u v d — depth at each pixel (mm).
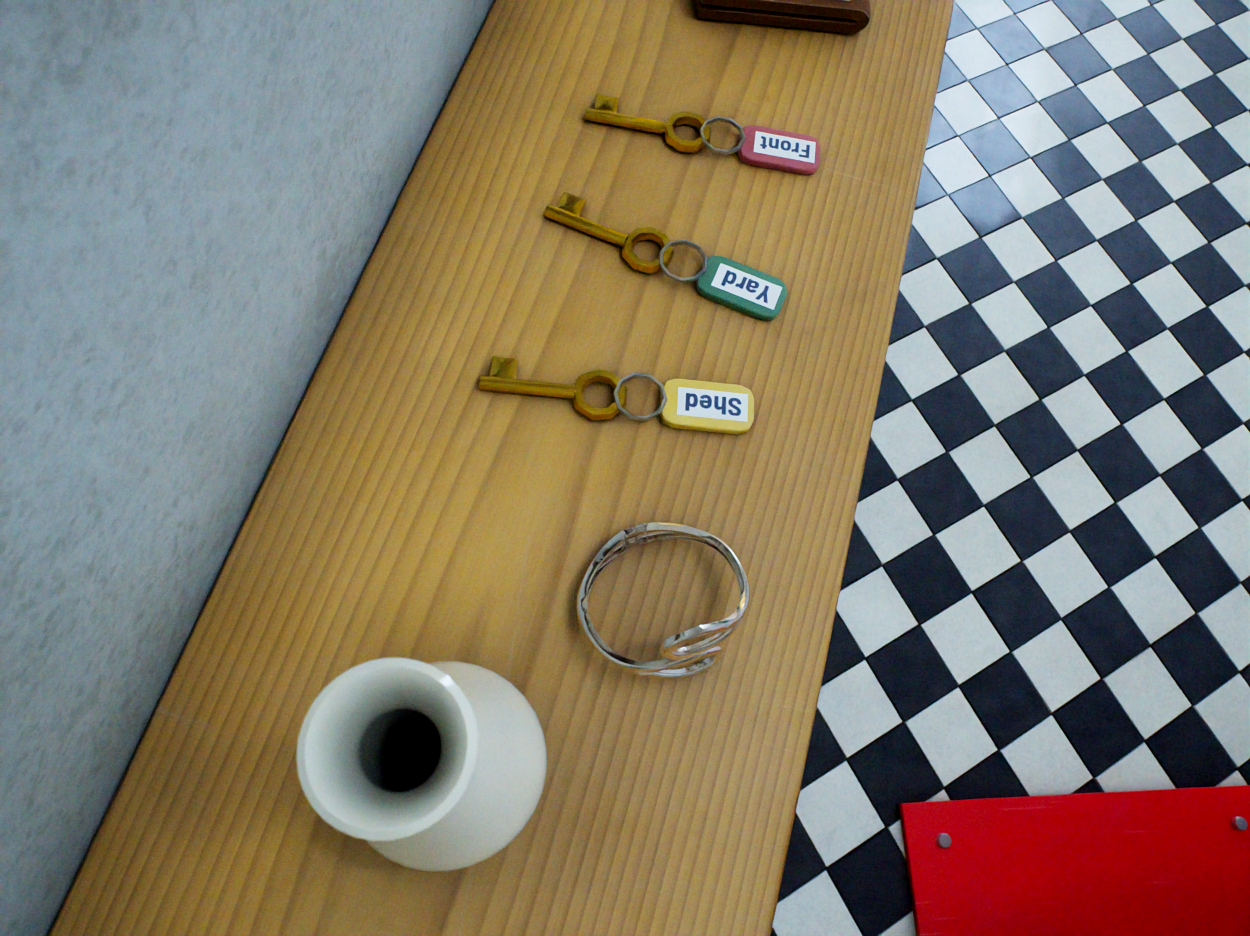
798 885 1132
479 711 240
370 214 367
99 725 273
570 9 440
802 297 393
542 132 410
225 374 286
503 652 324
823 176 418
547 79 422
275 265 297
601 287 384
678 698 325
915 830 1159
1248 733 1267
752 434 366
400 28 339
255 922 285
